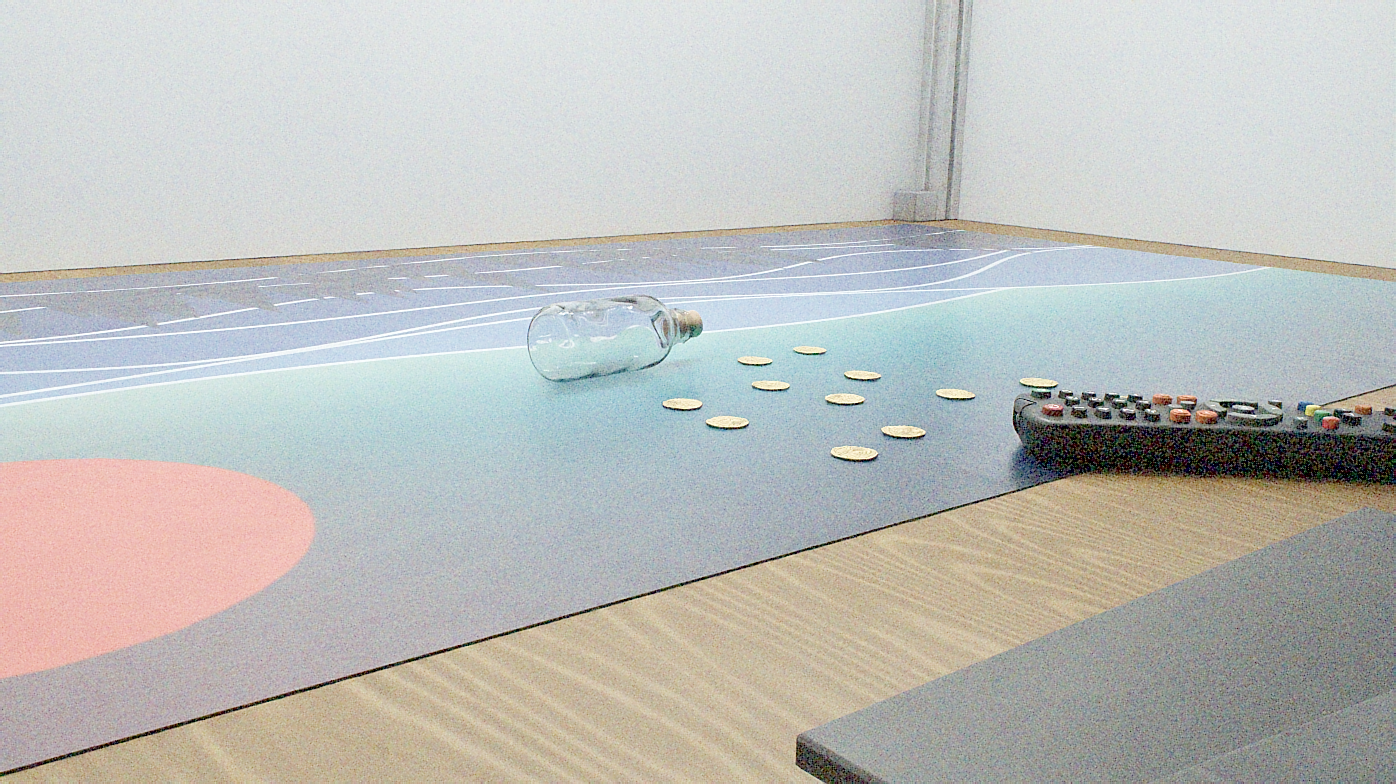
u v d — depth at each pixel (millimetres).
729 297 923
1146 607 252
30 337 720
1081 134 1431
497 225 1216
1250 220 1291
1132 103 1377
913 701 210
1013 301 936
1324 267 1190
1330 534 298
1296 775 170
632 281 990
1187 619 246
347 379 635
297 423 550
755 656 334
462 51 1159
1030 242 1336
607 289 947
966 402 618
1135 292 996
